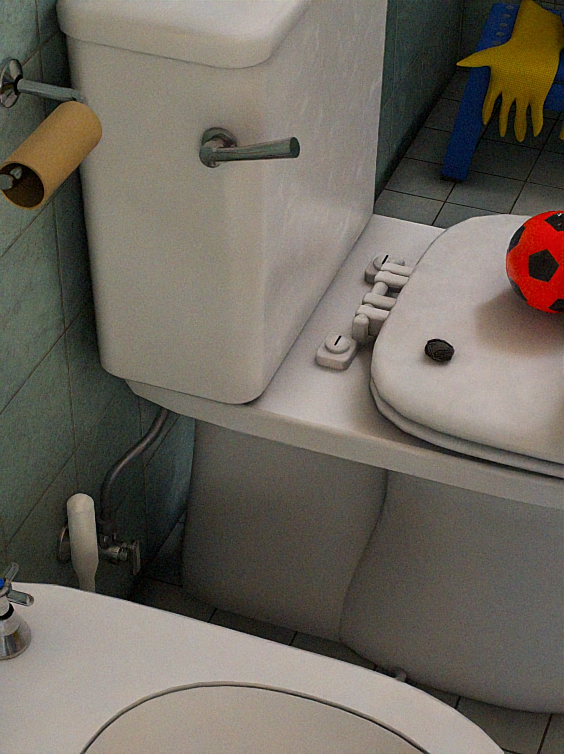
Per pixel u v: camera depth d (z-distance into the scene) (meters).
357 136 1.844
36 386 1.704
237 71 1.497
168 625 1.534
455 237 1.882
